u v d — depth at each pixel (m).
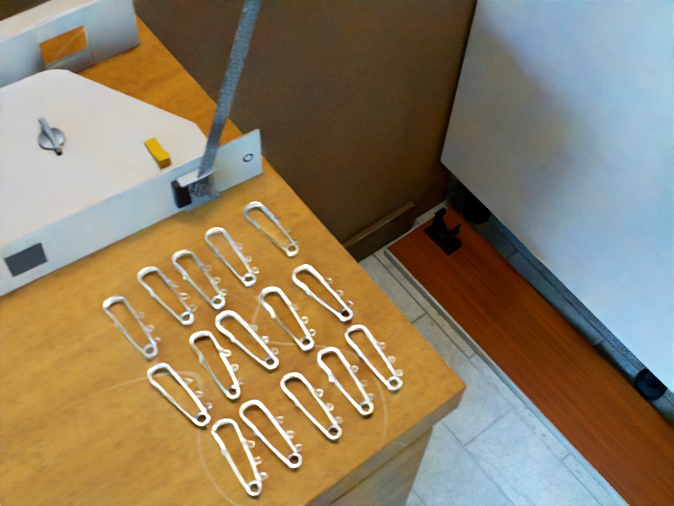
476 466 1.345
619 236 1.175
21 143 0.619
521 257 1.540
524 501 1.321
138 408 0.565
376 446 0.560
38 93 0.644
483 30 1.187
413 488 1.323
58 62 0.706
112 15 0.683
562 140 1.170
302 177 1.222
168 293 0.608
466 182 1.412
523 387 1.398
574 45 1.063
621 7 0.975
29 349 0.582
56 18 0.654
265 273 0.620
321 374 0.583
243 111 1.032
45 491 0.535
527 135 1.225
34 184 0.600
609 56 1.027
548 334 1.448
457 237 1.535
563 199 1.232
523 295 1.483
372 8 1.048
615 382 1.410
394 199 1.458
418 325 1.463
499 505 1.317
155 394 0.570
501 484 1.333
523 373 1.410
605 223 1.185
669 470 1.340
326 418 0.567
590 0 1.007
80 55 0.693
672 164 1.033
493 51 1.192
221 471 0.547
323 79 1.088
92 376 0.574
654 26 0.952
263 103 1.045
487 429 1.376
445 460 1.348
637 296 1.209
